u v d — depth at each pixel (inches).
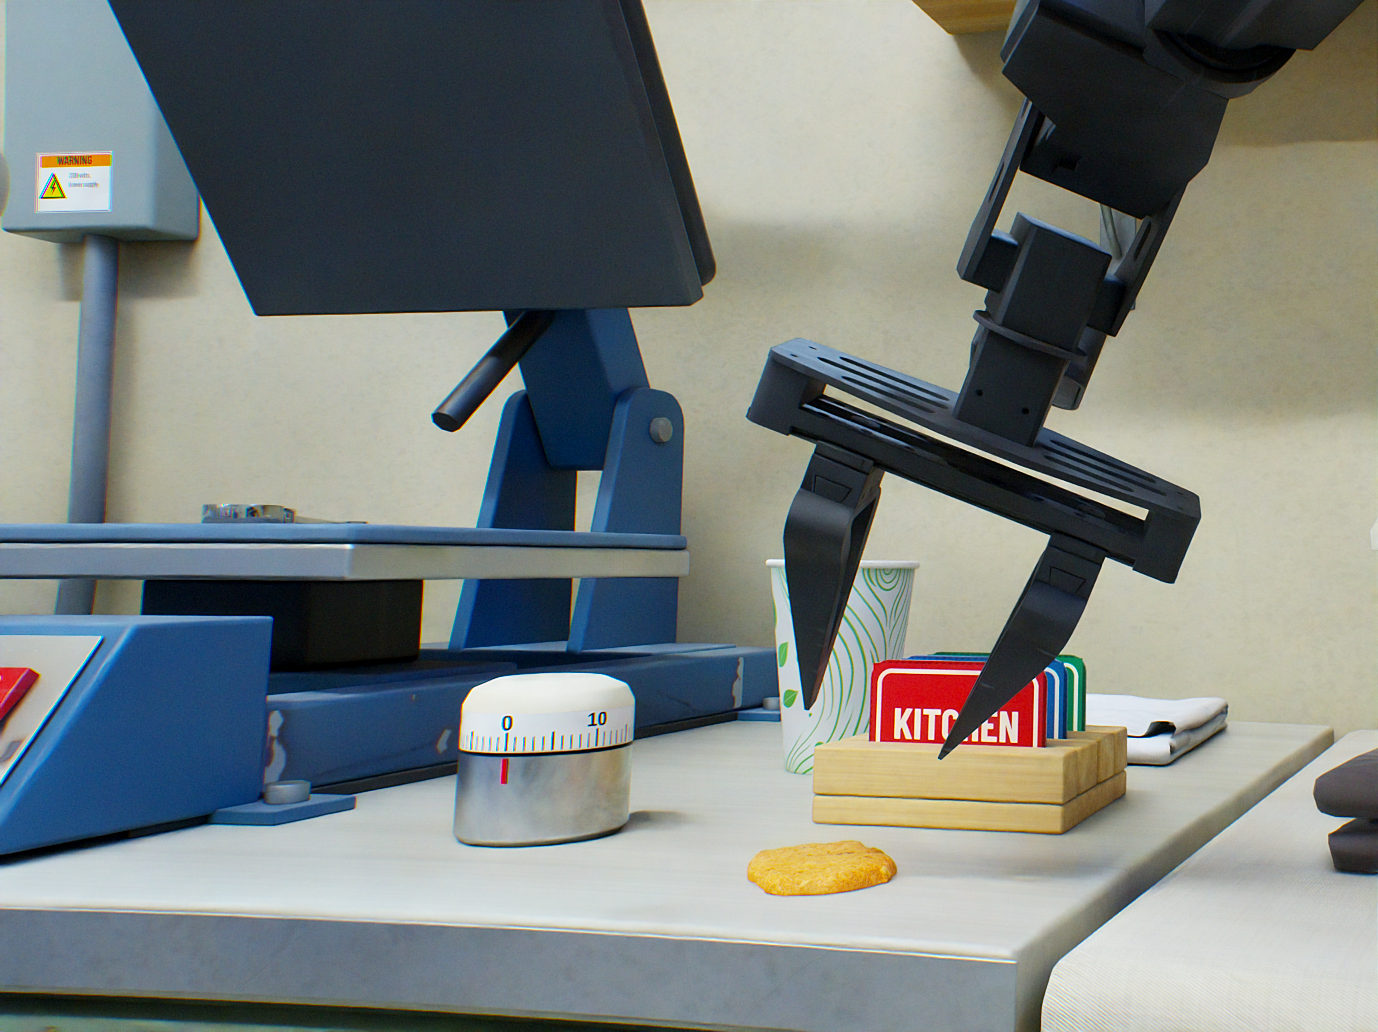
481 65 35.03
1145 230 19.18
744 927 17.45
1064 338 18.63
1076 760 23.92
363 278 38.59
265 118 37.11
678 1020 17.42
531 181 36.11
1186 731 33.58
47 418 52.70
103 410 50.98
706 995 17.34
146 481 51.52
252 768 25.42
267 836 23.67
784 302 45.75
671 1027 19.33
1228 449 41.63
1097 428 42.73
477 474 48.26
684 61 47.23
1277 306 41.53
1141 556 18.82
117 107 50.55
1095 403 42.80
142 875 21.05
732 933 17.40
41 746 22.46
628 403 41.30
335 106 36.48
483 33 34.65
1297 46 14.69
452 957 18.26
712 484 46.00
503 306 37.96
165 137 50.58
